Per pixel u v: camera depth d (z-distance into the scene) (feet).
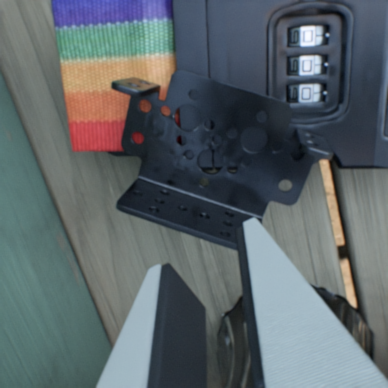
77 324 0.593
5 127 0.533
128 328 0.236
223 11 0.399
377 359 0.613
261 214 0.453
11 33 0.543
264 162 0.433
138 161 0.572
